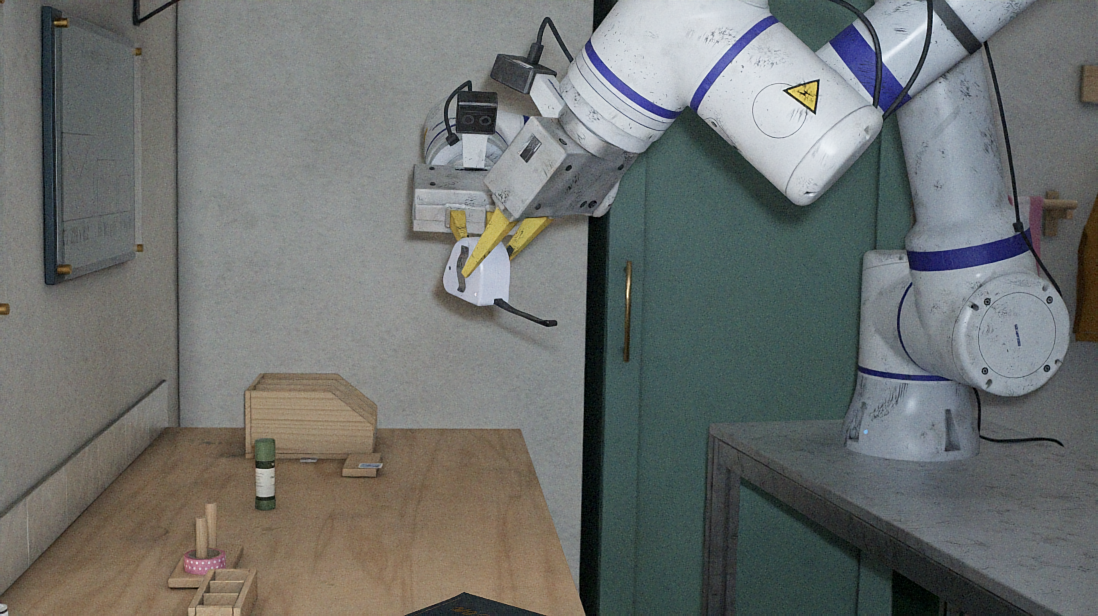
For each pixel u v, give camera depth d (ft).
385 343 7.349
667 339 8.588
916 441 5.907
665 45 3.407
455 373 7.404
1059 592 4.052
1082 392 10.615
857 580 8.896
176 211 7.160
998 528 4.790
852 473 5.640
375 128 7.214
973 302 5.232
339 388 6.521
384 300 7.322
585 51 3.562
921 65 3.498
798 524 8.812
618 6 3.498
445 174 4.557
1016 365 5.294
